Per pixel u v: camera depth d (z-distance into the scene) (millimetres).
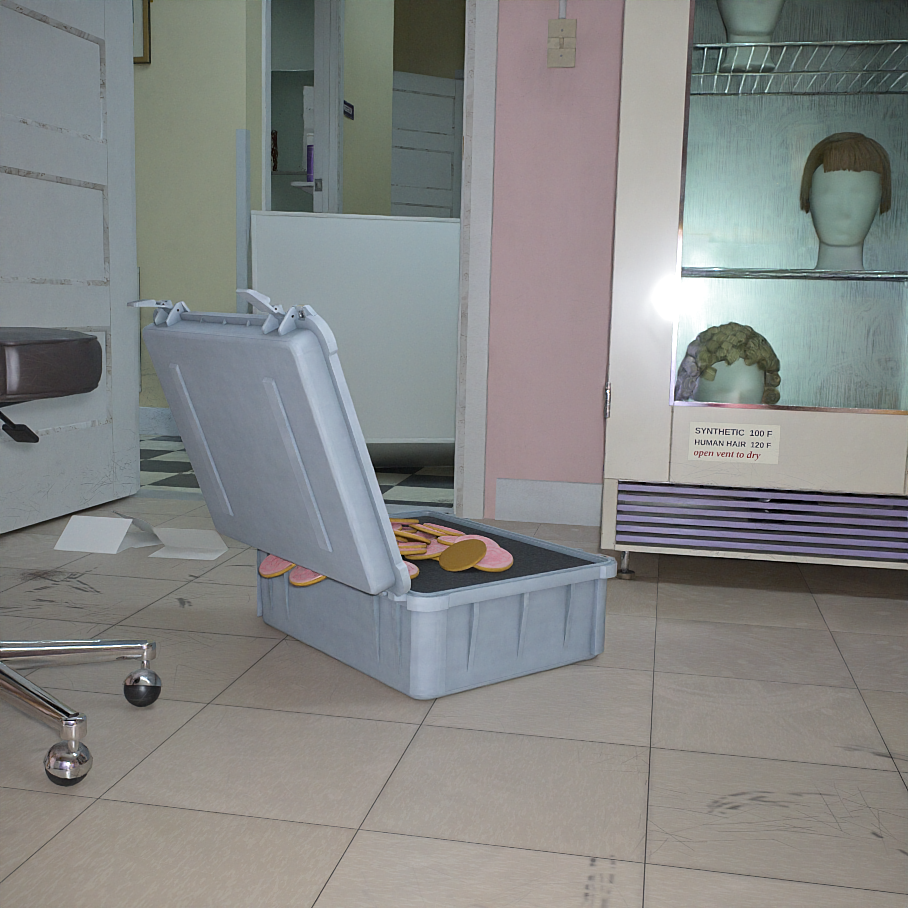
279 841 1153
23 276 2556
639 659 1775
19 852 1117
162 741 1403
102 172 2825
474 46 2728
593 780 1320
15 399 1226
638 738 1451
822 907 1052
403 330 3492
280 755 1369
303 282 3458
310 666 1702
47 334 1276
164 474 3476
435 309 3532
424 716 1509
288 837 1162
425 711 1528
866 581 2323
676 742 1441
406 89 7189
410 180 7301
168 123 4274
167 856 1117
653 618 2009
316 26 5261
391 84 6297
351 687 1615
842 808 1262
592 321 2780
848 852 1160
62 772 1243
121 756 1355
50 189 2634
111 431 2937
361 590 1646
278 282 3440
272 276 3441
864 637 1925
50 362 1250
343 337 3444
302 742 1411
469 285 2810
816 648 1855
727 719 1526
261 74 4345
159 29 4230
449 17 7428
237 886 1063
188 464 3692
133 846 1135
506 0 2714
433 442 3427
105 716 1481
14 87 2485
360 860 1118
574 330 2791
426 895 1056
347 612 1684
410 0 7462
